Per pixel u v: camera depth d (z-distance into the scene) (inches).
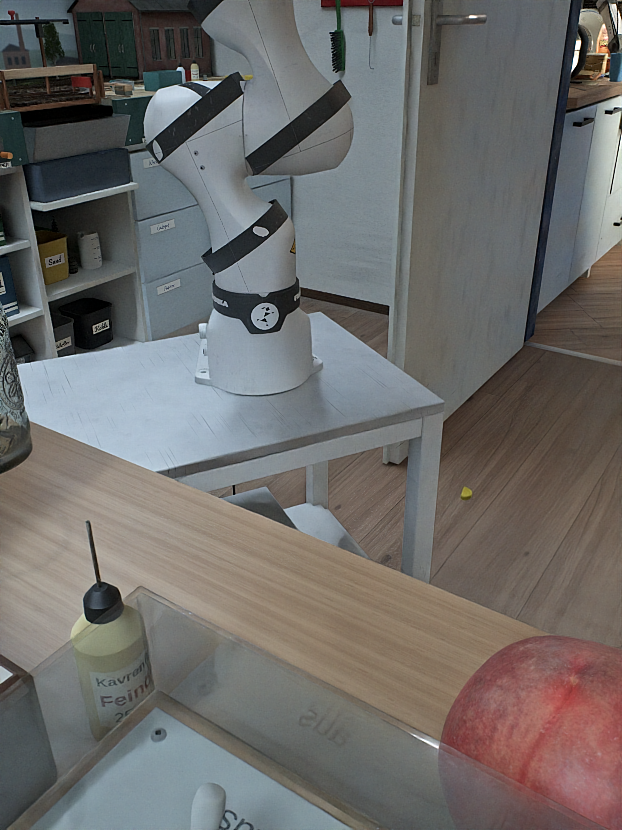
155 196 93.42
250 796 9.35
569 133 99.59
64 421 37.57
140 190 91.12
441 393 82.70
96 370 42.94
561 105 92.84
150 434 36.33
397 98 102.31
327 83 34.58
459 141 69.47
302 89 33.62
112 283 98.73
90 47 107.44
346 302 120.25
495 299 89.63
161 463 33.97
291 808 9.21
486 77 70.78
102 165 84.07
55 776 10.96
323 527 54.46
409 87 60.94
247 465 35.51
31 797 10.50
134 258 94.38
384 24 99.23
